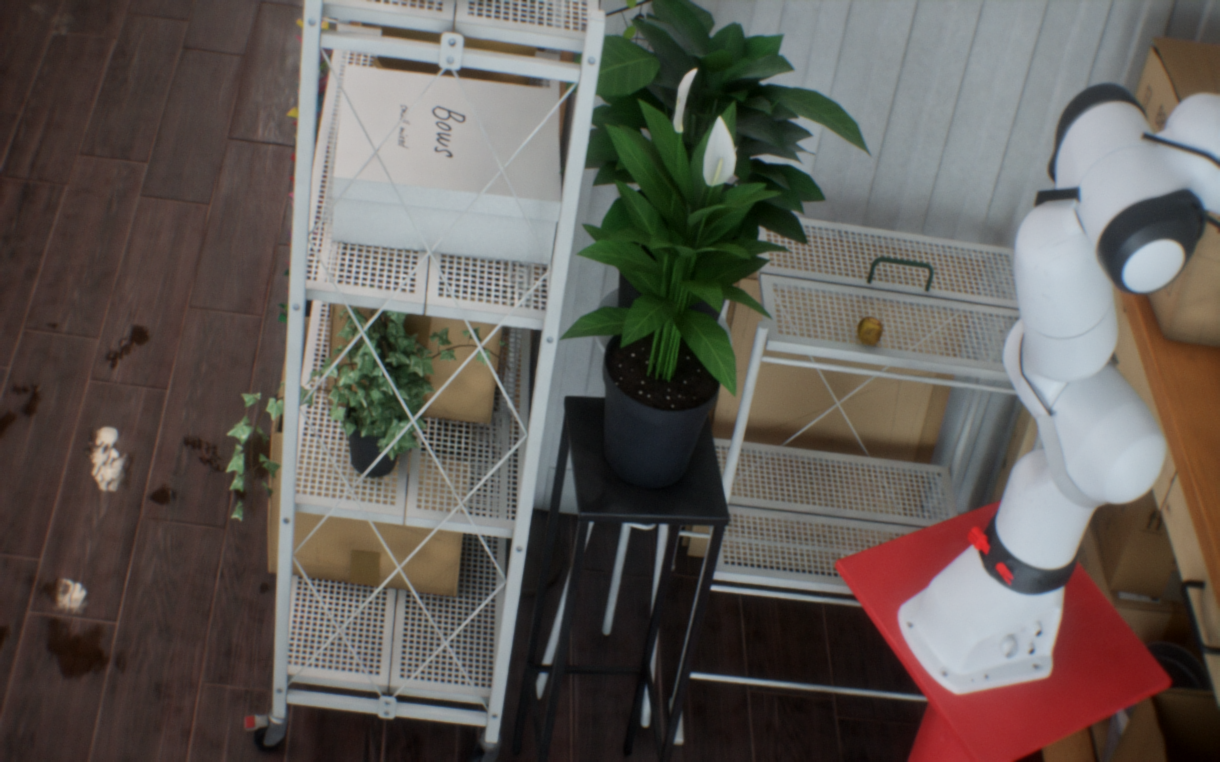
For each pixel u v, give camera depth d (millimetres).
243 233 4004
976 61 3021
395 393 2755
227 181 4124
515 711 3211
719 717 3277
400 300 2564
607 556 3509
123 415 3555
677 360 2588
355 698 3009
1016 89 3045
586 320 2475
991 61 3021
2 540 3279
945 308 2972
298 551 3107
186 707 3095
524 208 2613
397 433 2748
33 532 3306
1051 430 2167
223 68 4433
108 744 3012
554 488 2801
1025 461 2263
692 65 2621
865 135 3094
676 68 2587
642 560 3517
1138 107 1949
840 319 3292
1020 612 2288
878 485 3478
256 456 3538
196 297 3832
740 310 3278
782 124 2672
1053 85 3048
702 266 2465
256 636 3230
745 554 3549
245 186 4122
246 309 3832
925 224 3207
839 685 3375
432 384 2916
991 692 2306
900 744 3298
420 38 3002
